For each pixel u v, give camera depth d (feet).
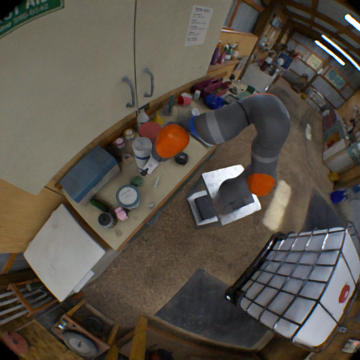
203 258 5.248
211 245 5.494
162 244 5.223
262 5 2.594
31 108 0.644
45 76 0.567
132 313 3.872
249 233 5.910
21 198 1.728
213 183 3.619
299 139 9.333
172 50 1.376
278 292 2.843
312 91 12.289
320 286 1.959
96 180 2.503
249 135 8.136
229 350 3.378
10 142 0.615
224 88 4.848
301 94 13.238
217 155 7.128
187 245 5.358
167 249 5.180
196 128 1.717
